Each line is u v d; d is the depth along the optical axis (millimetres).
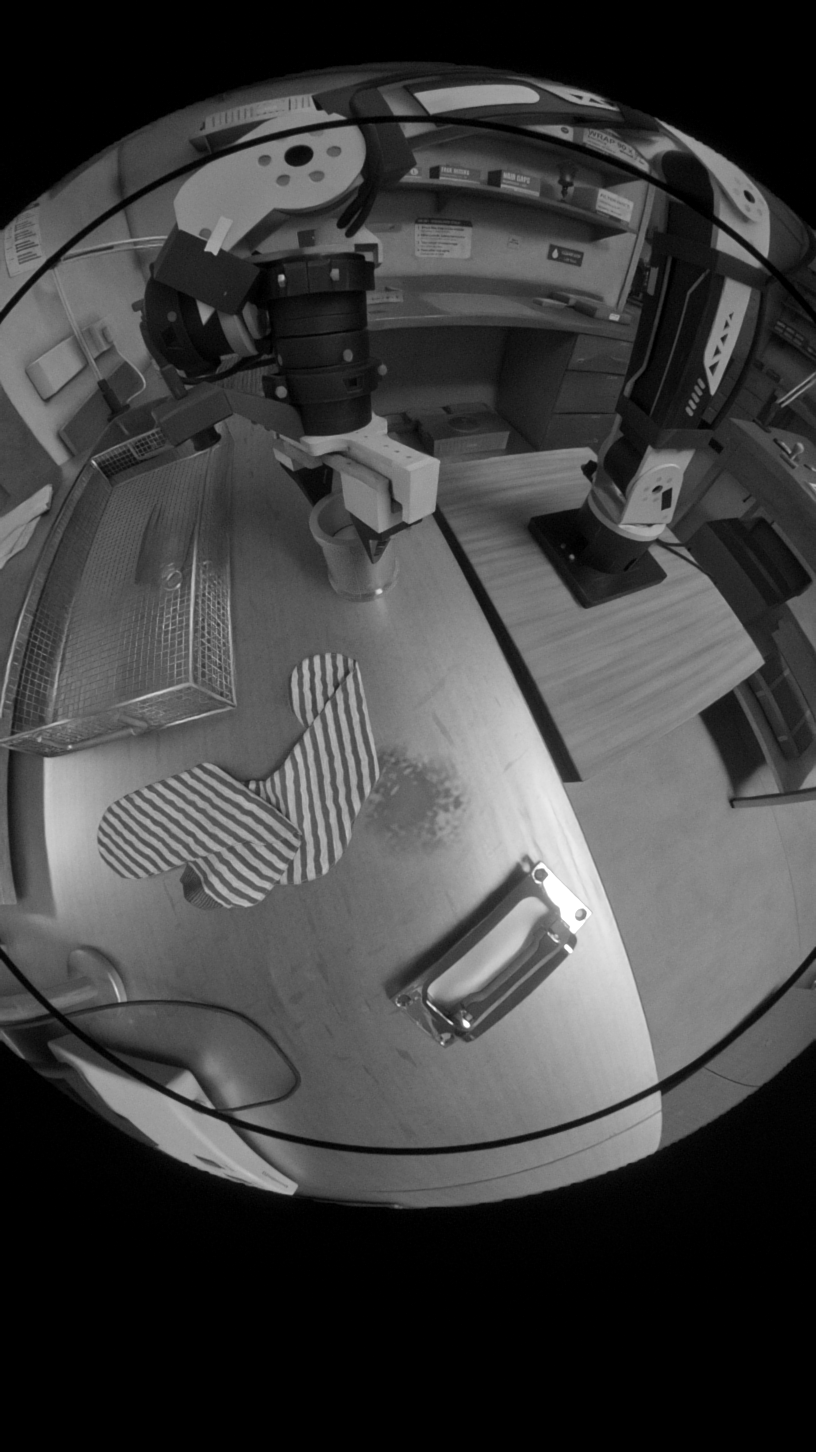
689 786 1005
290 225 761
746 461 659
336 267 99
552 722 283
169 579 332
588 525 319
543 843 213
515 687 272
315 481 252
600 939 175
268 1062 125
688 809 964
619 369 1228
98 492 434
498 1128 87
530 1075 120
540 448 1622
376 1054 137
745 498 1863
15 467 383
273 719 259
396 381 1595
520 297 1242
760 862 810
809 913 603
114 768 233
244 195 57
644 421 201
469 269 1110
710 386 147
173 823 213
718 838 894
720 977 601
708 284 87
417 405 1765
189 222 60
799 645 971
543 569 363
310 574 331
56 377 367
